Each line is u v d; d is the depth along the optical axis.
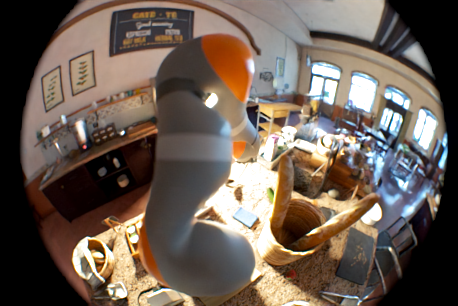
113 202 1.436
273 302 0.248
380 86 2.785
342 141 1.042
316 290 0.248
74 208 0.813
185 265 0.129
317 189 0.794
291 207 0.481
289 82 5.205
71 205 0.768
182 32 1.667
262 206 0.709
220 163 0.180
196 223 0.211
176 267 0.125
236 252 0.166
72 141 1.010
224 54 0.188
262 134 3.057
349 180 0.731
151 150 1.720
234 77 0.227
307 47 4.595
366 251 0.301
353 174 0.703
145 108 1.921
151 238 0.139
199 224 0.207
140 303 0.159
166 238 0.142
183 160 0.157
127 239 0.430
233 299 0.276
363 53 2.431
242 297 0.284
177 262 0.130
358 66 3.274
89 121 1.205
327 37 2.910
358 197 0.662
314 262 0.380
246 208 0.700
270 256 0.373
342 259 0.334
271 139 0.950
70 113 0.868
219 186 0.187
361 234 0.409
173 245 0.143
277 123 4.467
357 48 2.523
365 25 1.101
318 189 0.793
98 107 1.184
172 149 0.159
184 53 0.190
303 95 6.113
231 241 0.182
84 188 0.982
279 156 1.021
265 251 0.399
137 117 1.873
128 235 0.436
